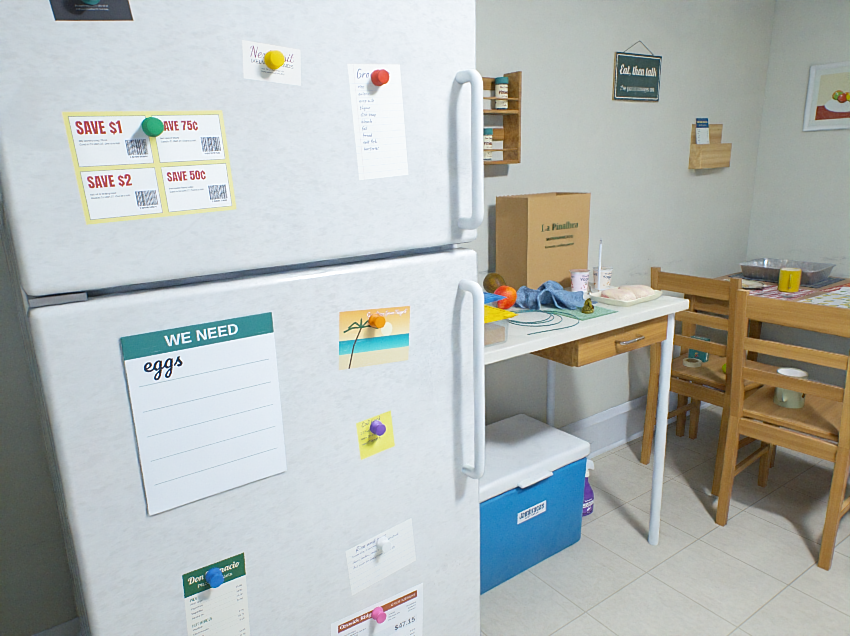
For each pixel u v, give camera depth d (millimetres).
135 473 904
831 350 3076
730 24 2842
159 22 811
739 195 3176
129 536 917
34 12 735
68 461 850
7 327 1434
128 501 906
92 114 787
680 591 1963
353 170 1015
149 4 801
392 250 1094
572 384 2684
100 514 887
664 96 2668
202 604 1007
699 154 2815
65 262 801
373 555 1199
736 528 2281
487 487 1881
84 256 812
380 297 1094
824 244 3019
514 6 2105
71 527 877
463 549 1346
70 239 799
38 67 747
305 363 1032
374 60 999
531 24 2164
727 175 3075
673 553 2148
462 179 1150
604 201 2573
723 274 3236
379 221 1063
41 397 932
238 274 1007
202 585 1001
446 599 1345
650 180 2725
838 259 2981
